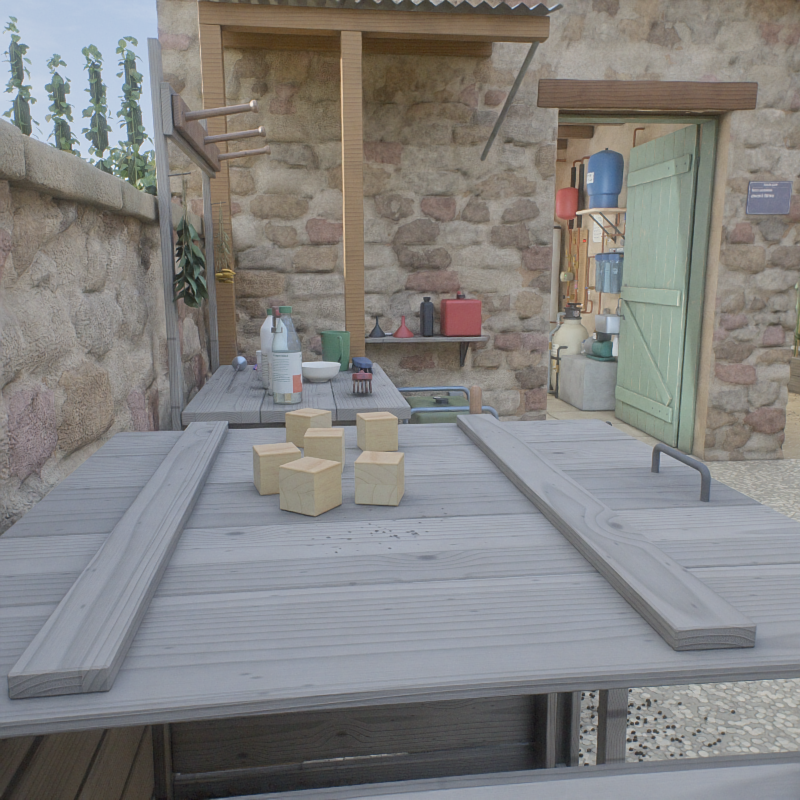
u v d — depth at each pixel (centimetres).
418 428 122.3
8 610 58.5
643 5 398.9
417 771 136.9
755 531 75.3
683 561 67.6
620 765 51.1
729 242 430.6
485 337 397.1
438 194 405.5
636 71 406.6
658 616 54.1
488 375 427.4
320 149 393.1
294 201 395.3
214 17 282.6
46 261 120.0
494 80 396.2
